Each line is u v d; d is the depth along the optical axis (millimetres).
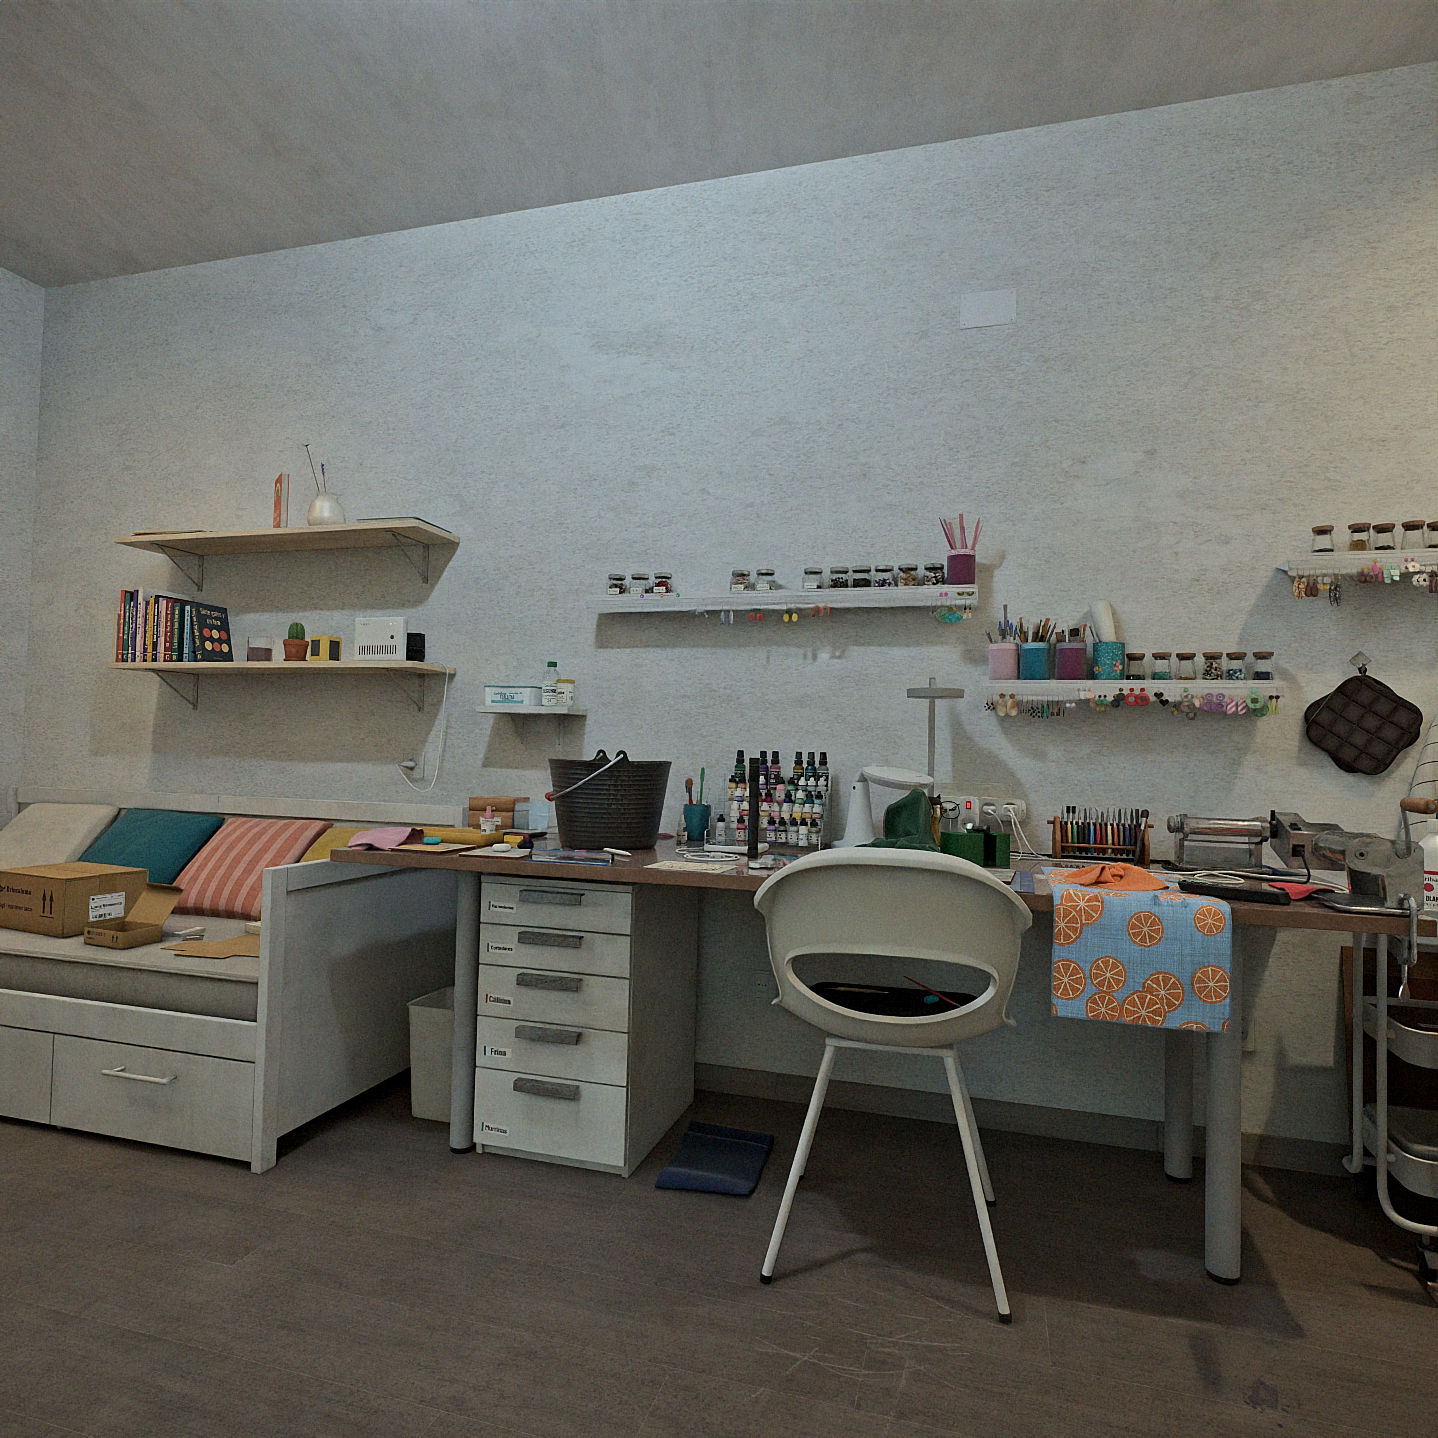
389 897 2567
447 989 2646
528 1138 2196
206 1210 1949
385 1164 2180
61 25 2267
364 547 3124
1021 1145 2371
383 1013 2548
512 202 2963
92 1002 2293
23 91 2504
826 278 2703
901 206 2648
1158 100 2436
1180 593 2398
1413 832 2161
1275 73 2331
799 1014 1821
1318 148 2345
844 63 2332
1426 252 2268
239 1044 2150
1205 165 2420
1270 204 2372
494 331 3019
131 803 3319
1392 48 2241
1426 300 2264
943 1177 2181
